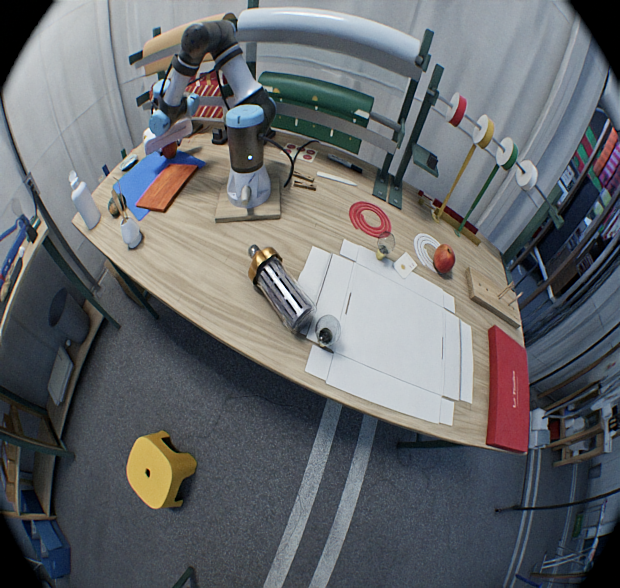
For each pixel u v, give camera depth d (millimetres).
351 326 428
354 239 538
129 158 604
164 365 1093
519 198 574
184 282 417
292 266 473
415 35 386
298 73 646
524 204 572
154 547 574
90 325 963
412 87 429
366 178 684
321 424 1112
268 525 823
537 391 1355
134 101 827
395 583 667
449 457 1070
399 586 652
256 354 379
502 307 508
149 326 1173
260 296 430
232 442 995
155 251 439
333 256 499
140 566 454
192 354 1161
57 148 420
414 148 523
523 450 299
